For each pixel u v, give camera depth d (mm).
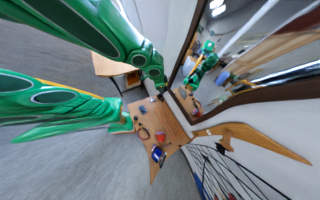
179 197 890
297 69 158
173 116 776
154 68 212
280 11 159
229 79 215
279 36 159
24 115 297
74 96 323
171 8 350
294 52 156
